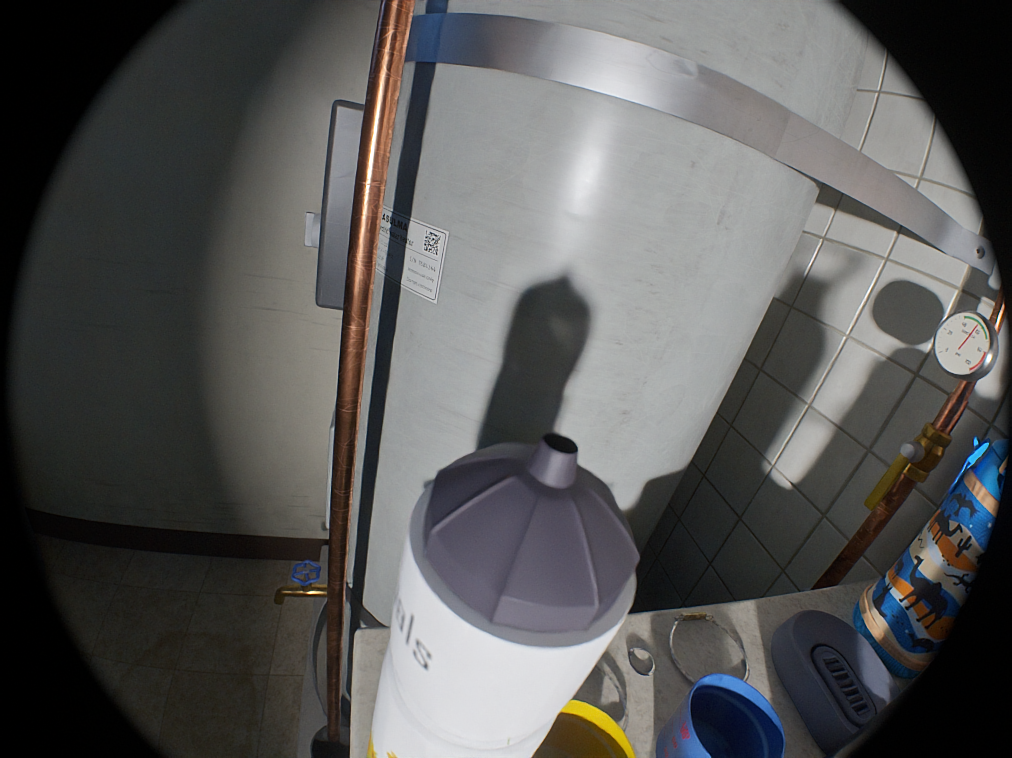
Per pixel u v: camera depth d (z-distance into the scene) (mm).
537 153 324
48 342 825
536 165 328
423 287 405
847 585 414
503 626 91
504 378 405
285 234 852
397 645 113
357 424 384
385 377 473
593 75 292
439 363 423
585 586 91
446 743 114
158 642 950
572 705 213
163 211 775
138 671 869
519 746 119
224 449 1055
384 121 273
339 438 382
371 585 608
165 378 935
